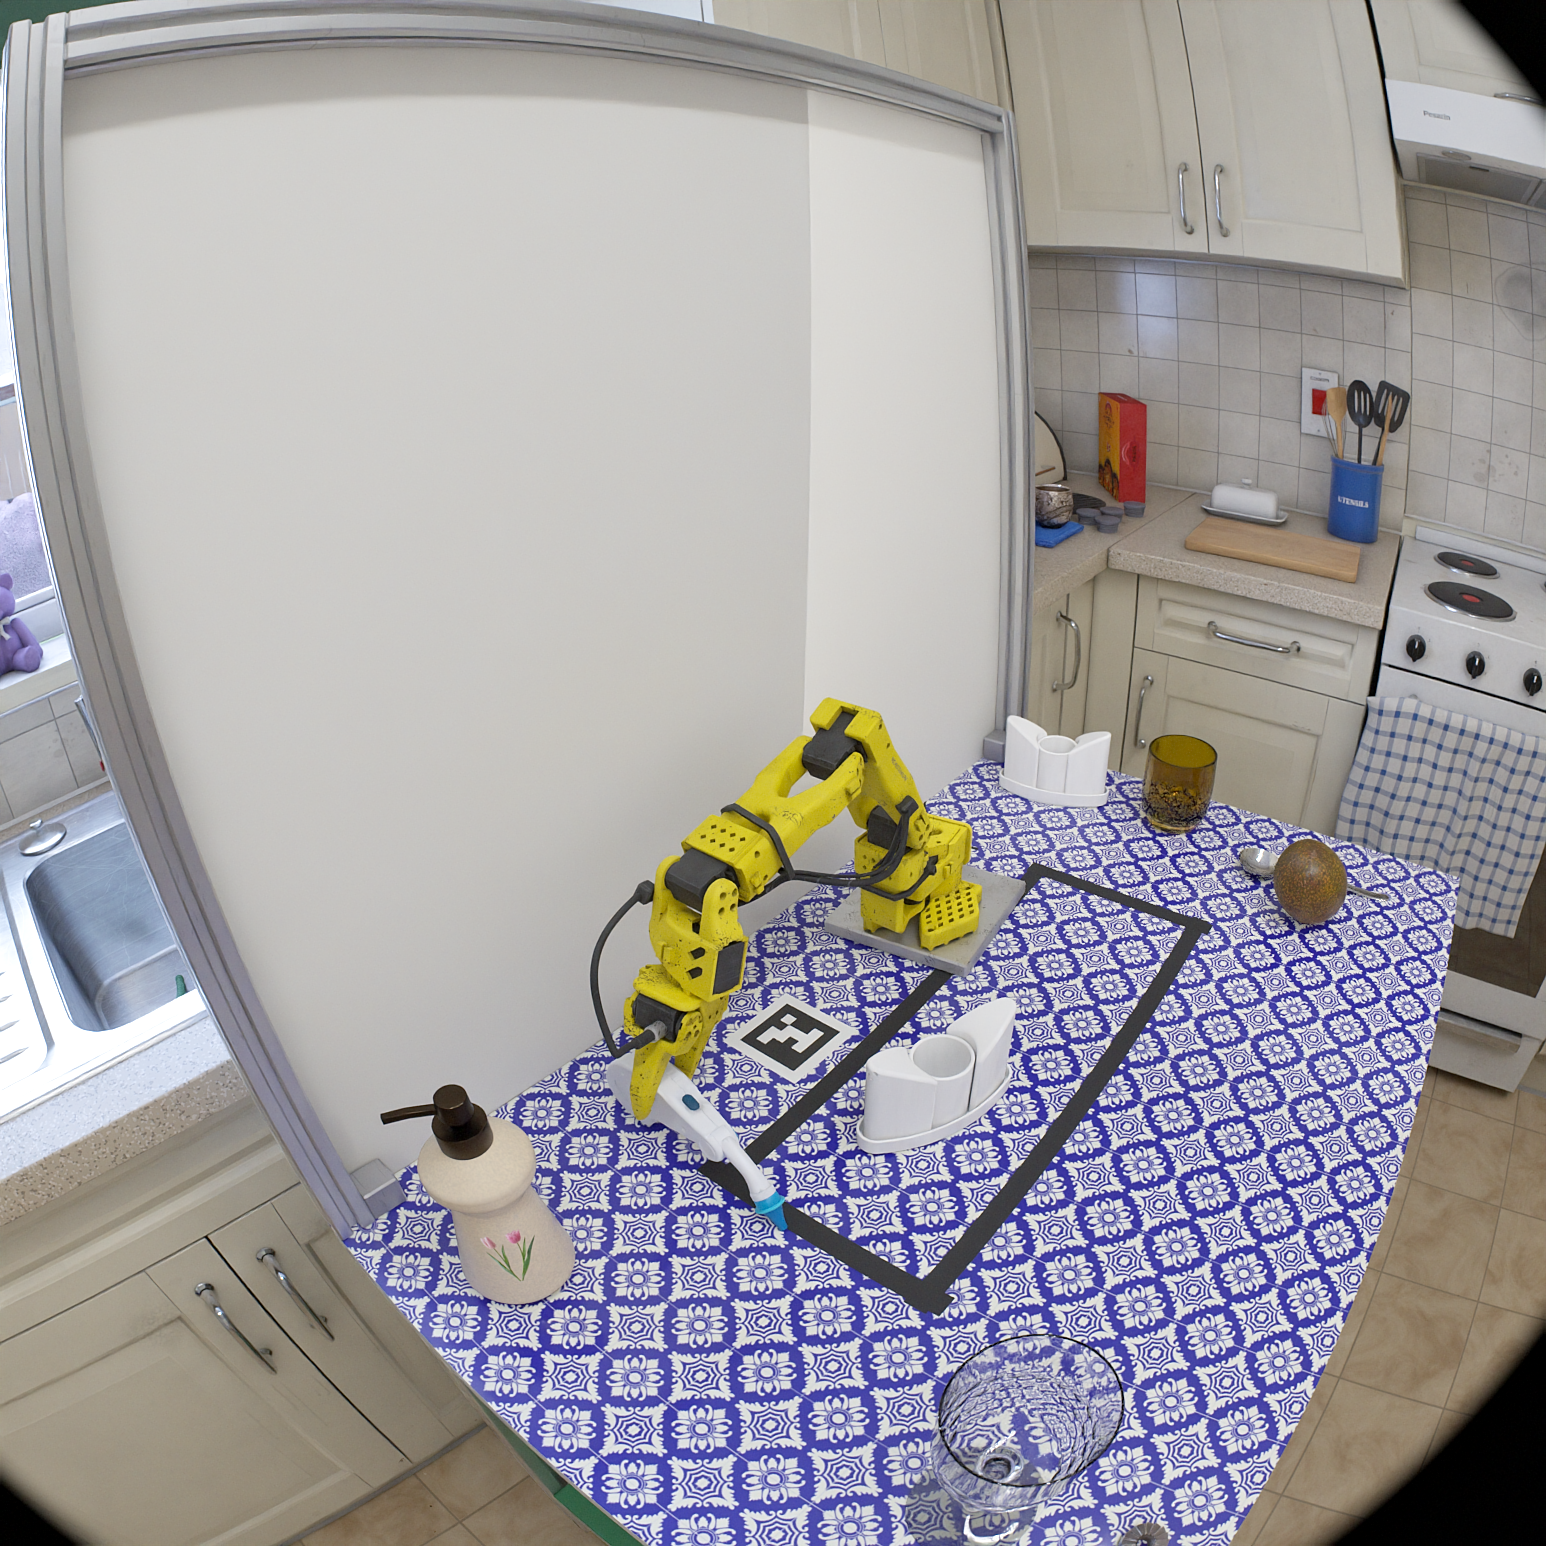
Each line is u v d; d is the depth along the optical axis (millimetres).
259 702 462
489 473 533
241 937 481
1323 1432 783
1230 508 1676
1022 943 781
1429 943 665
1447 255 1236
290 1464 709
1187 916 777
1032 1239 506
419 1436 851
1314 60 1055
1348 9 943
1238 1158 524
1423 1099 1299
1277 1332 388
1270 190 1255
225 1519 642
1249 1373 369
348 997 543
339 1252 729
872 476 802
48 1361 492
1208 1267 451
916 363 813
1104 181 1479
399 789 541
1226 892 799
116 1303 548
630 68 511
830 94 646
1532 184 861
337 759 506
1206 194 1348
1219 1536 274
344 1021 544
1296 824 1456
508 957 634
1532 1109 1155
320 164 397
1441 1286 921
